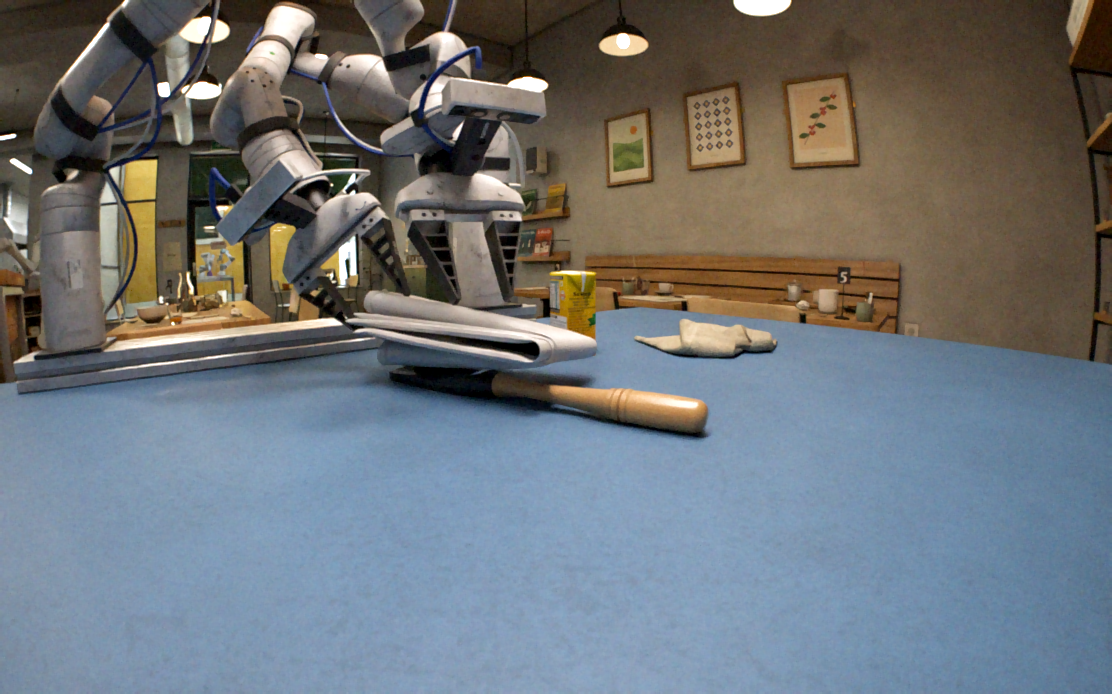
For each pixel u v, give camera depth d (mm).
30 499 141
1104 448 119
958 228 1472
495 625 129
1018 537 103
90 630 83
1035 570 79
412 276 5174
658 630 122
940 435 230
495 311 754
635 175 3087
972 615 80
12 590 77
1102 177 690
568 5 3170
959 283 1505
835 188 2002
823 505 181
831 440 256
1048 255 1061
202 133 4723
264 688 89
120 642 85
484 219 457
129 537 144
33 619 72
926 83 1437
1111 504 73
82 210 357
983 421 233
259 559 152
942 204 1525
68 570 106
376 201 454
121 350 405
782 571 141
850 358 492
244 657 99
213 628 108
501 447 284
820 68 1907
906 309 1762
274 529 176
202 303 2301
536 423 327
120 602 103
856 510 170
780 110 2170
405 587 147
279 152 430
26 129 2974
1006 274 1279
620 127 3127
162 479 205
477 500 216
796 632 107
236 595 128
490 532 187
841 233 2016
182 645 95
